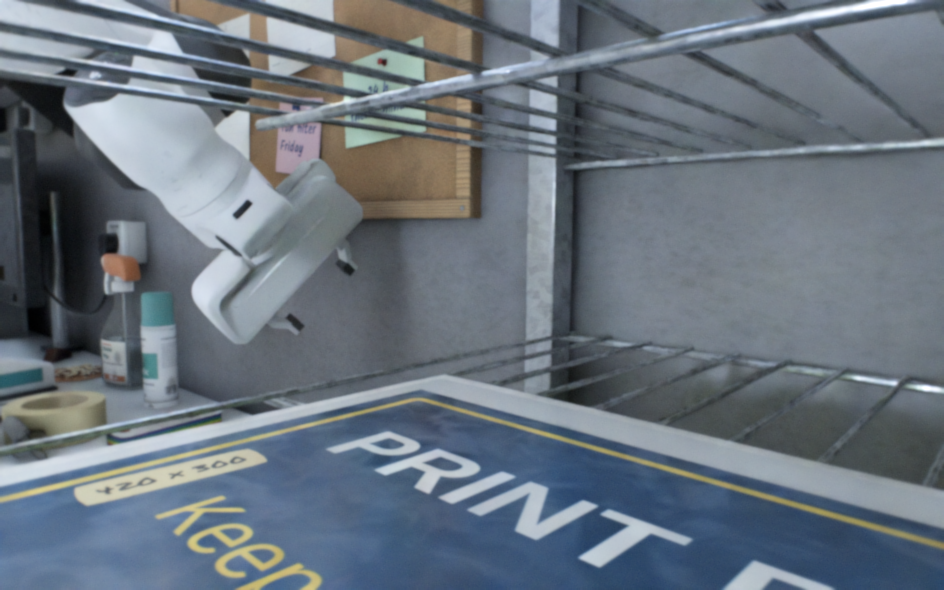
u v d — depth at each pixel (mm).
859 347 444
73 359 1409
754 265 487
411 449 252
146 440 263
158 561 166
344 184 797
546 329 570
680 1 508
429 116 689
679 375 397
